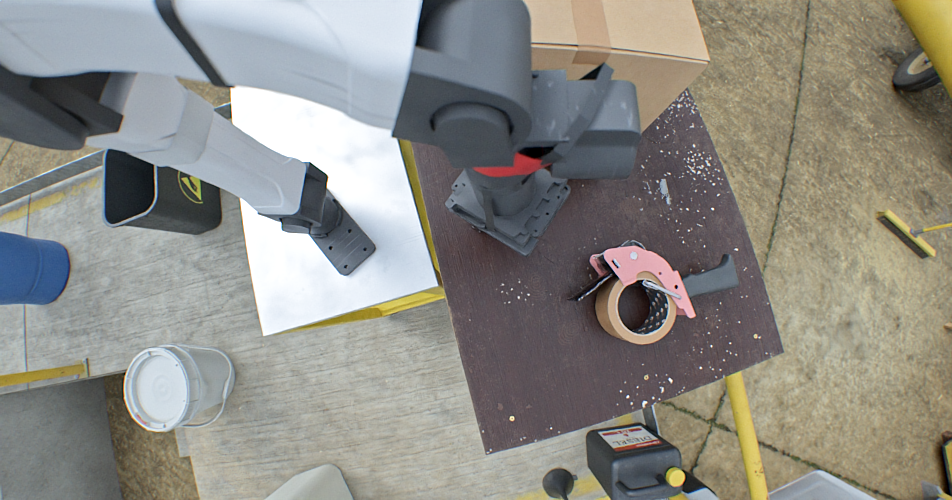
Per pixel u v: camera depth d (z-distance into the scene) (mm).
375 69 113
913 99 2198
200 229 1231
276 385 1182
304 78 126
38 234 1281
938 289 1883
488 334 453
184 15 91
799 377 1777
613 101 173
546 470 1137
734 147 2057
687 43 254
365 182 508
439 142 155
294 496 868
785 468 1674
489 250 474
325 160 515
